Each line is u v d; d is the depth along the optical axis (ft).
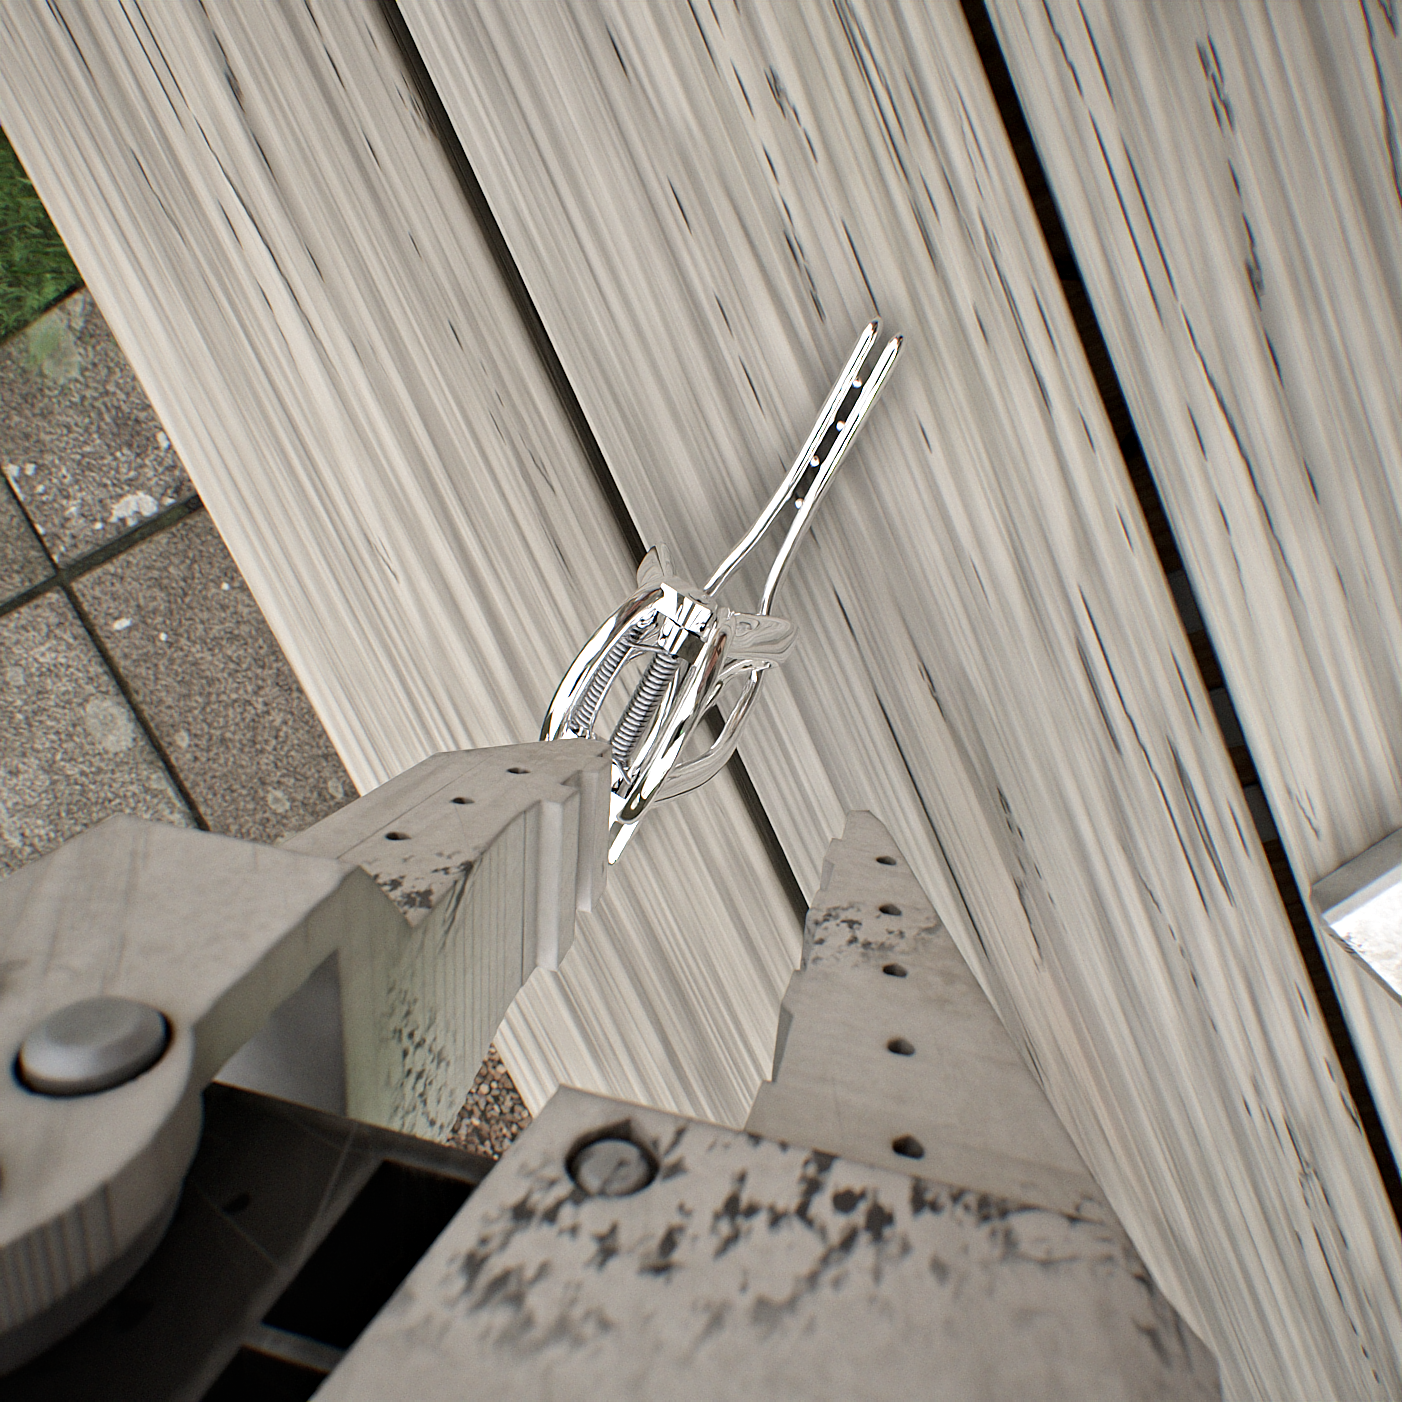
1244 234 0.512
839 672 0.639
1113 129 0.513
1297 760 0.582
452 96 0.594
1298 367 0.523
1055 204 0.549
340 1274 0.174
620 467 0.635
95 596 4.137
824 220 0.562
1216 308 0.525
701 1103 0.768
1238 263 0.517
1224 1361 0.718
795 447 0.604
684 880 0.713
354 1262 0.178
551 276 0.611
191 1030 0.171
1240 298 0.521
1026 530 0.584
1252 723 0.583
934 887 0.666
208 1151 0.181
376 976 0.237
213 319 0.676
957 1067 0.234
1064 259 0.886
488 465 0.657
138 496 3.933
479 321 0.629
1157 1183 0.689
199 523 3.898
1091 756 0.613
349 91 0.607
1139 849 0.623
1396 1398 0.691
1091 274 0.536
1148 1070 0.666
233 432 0.698
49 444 3.969
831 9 0.531
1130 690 0.596
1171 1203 0.691
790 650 0.539
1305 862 0.598
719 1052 0.749
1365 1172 0.648
